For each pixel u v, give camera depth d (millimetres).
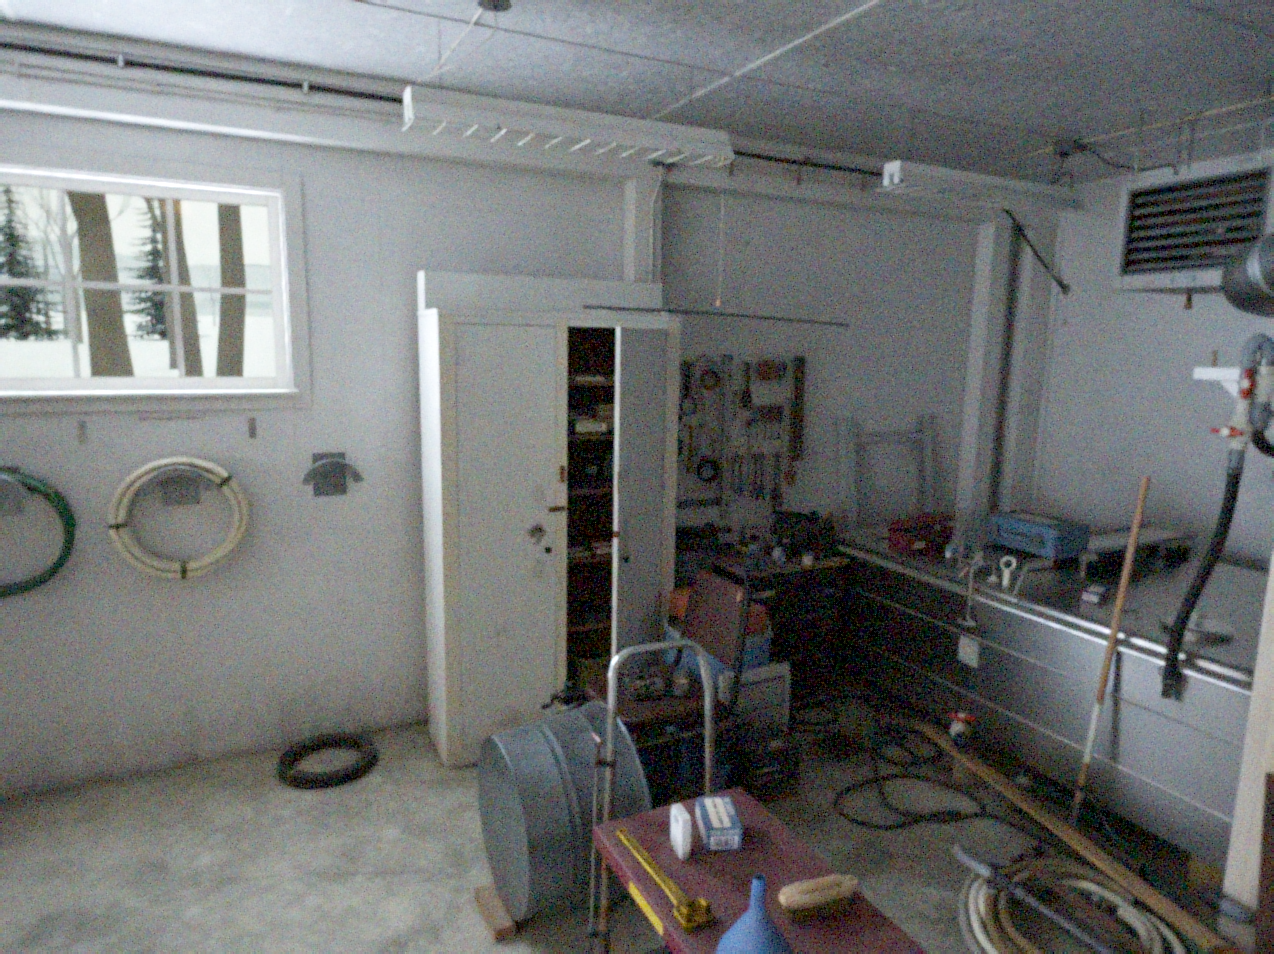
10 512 3082
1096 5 2478
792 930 1696
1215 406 4469
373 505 3688
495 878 2665
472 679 3498
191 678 3455
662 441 3730
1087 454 5159
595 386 3941
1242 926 2516
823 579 4195
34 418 3074
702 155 3164
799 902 1711
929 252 4958
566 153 3717
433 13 2630
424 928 2555
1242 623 3086
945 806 3290
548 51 2954
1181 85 3202
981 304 5117
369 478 3662
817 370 4708
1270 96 3318
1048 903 2723
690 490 4441
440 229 3639
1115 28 2651
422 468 3624
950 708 3704
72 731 3286
